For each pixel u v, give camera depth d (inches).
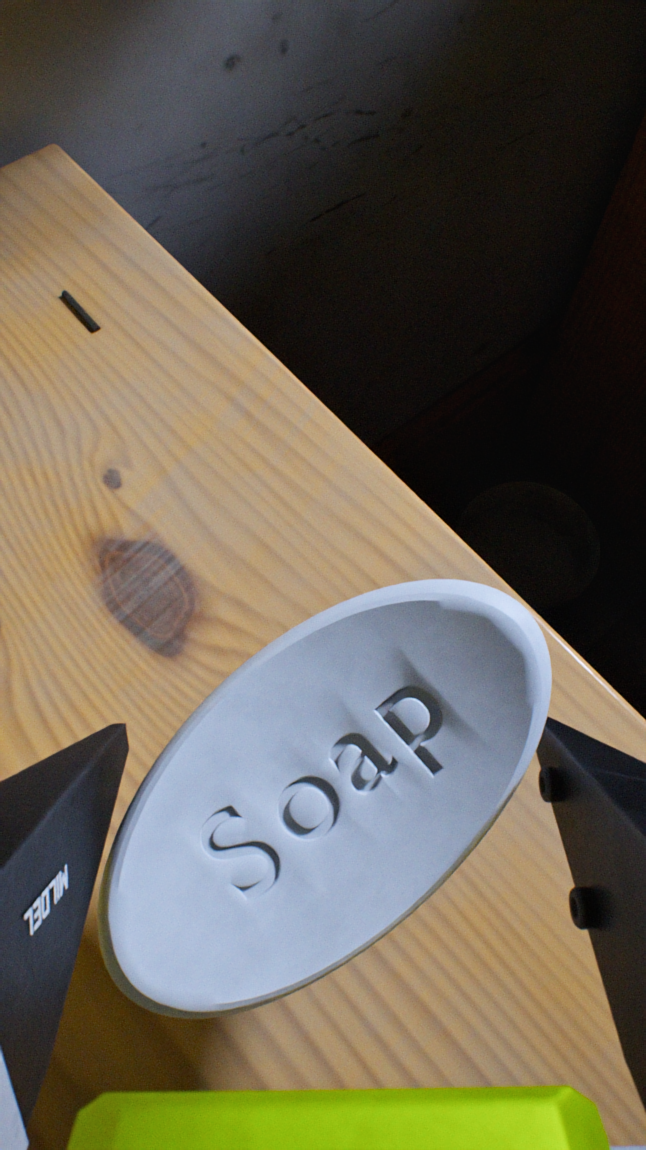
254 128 15.45
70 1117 6.43
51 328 10.44
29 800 4.06
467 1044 6.67
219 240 17.09
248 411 9.80
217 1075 6.57
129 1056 6.64
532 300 30.99
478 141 20.75
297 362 22.84
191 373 10.08
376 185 19.28
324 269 20.40
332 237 19.64
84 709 8.04
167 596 8.62
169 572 8.76
